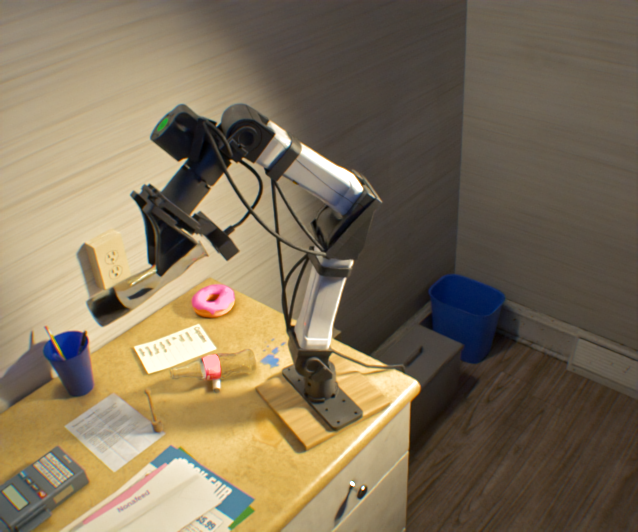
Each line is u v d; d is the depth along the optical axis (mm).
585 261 2472
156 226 995
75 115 1302
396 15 2008
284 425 1316
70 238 1388
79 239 1406
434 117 2375
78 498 1188
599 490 2183
